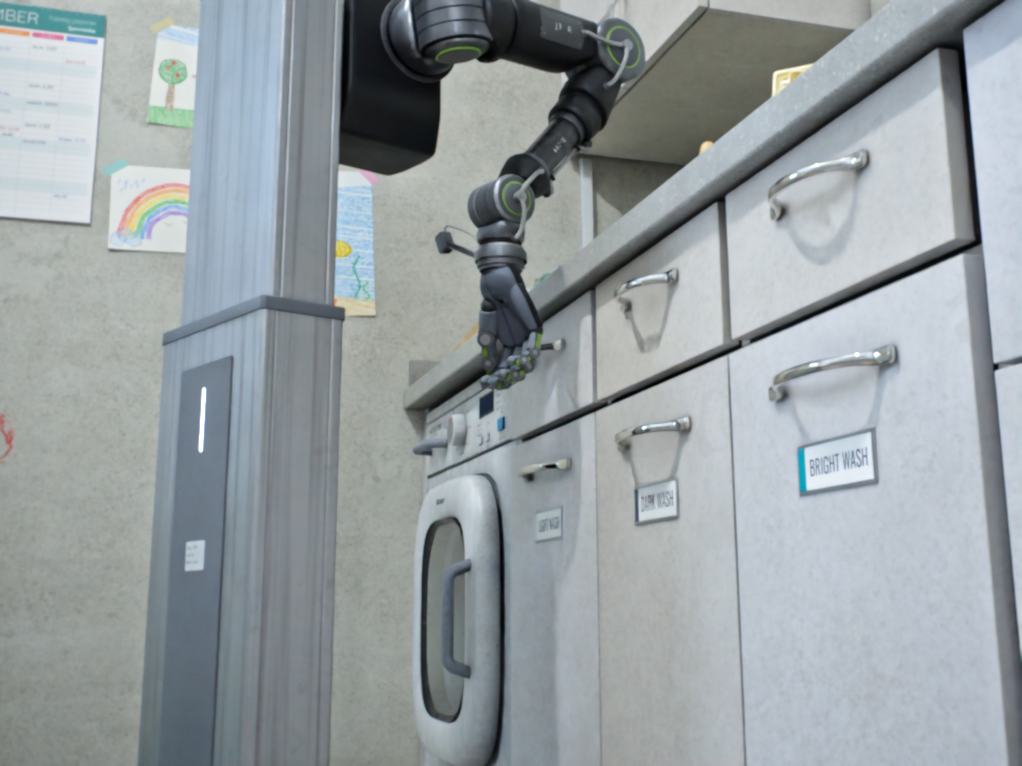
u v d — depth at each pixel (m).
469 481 2.007
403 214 2.609
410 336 2.555
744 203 1.177
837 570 0.982
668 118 2.549
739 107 2.498
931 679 0.860
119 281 2.394
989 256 0.830
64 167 2.402
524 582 1.750
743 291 1.168
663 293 1.347
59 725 2.193
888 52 0.922
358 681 2.372
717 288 1.221
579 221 2.737
